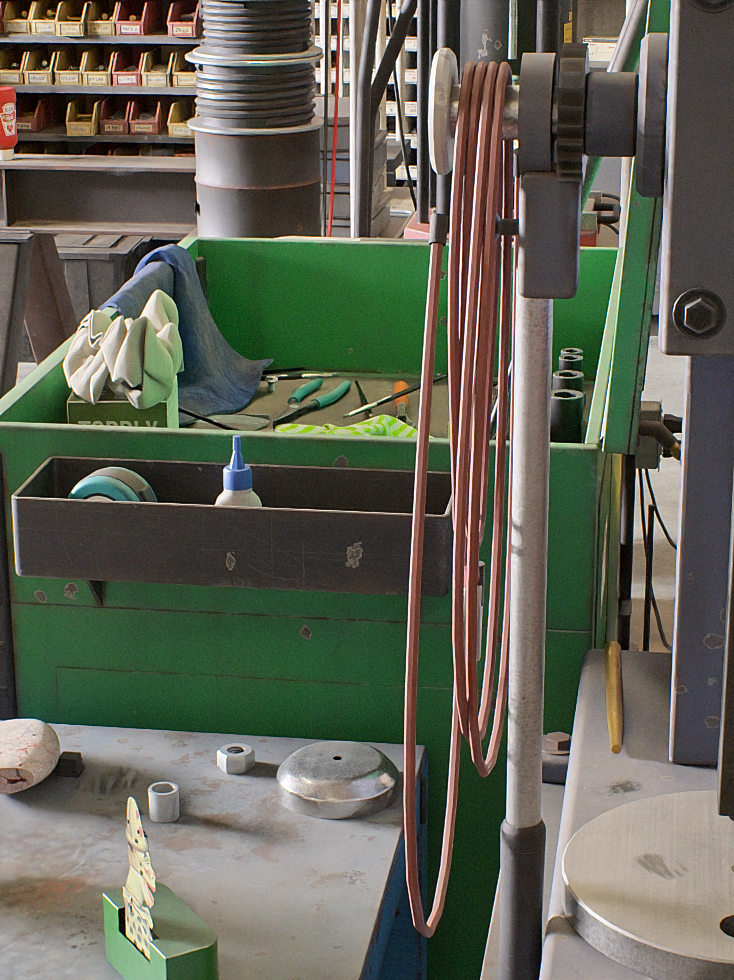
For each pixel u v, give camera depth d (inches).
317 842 67.80
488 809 76.71
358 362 107.06
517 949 53.85
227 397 100.97
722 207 44.77
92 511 70.19
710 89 44.05
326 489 73.68
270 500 74.10
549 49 115.33
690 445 59.61
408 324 106.08
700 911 52.41
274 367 107.78
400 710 76.00
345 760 70.71
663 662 70.03
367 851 67.21
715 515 60.06
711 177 44.61
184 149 283.71
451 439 47.44
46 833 68.43
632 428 71.40
